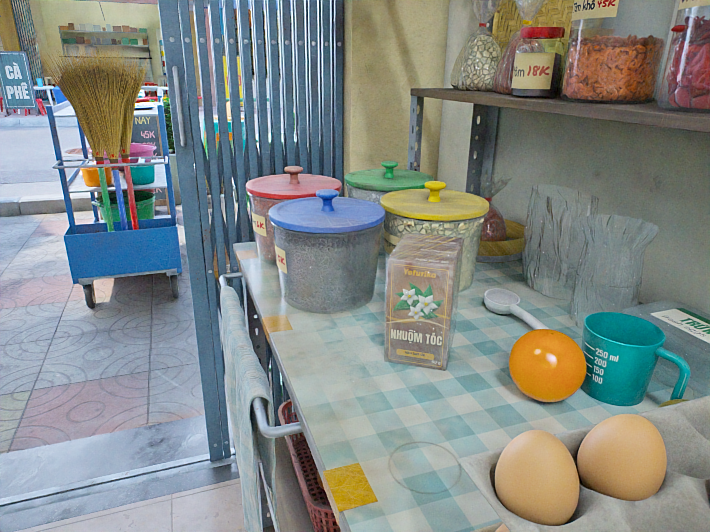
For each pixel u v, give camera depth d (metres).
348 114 1.290
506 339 0.698
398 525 0.414
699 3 0.509
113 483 1.479
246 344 0.741
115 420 1.744
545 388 0.535
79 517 1.373
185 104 1.189
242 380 0.675
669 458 0.323
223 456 1.558
